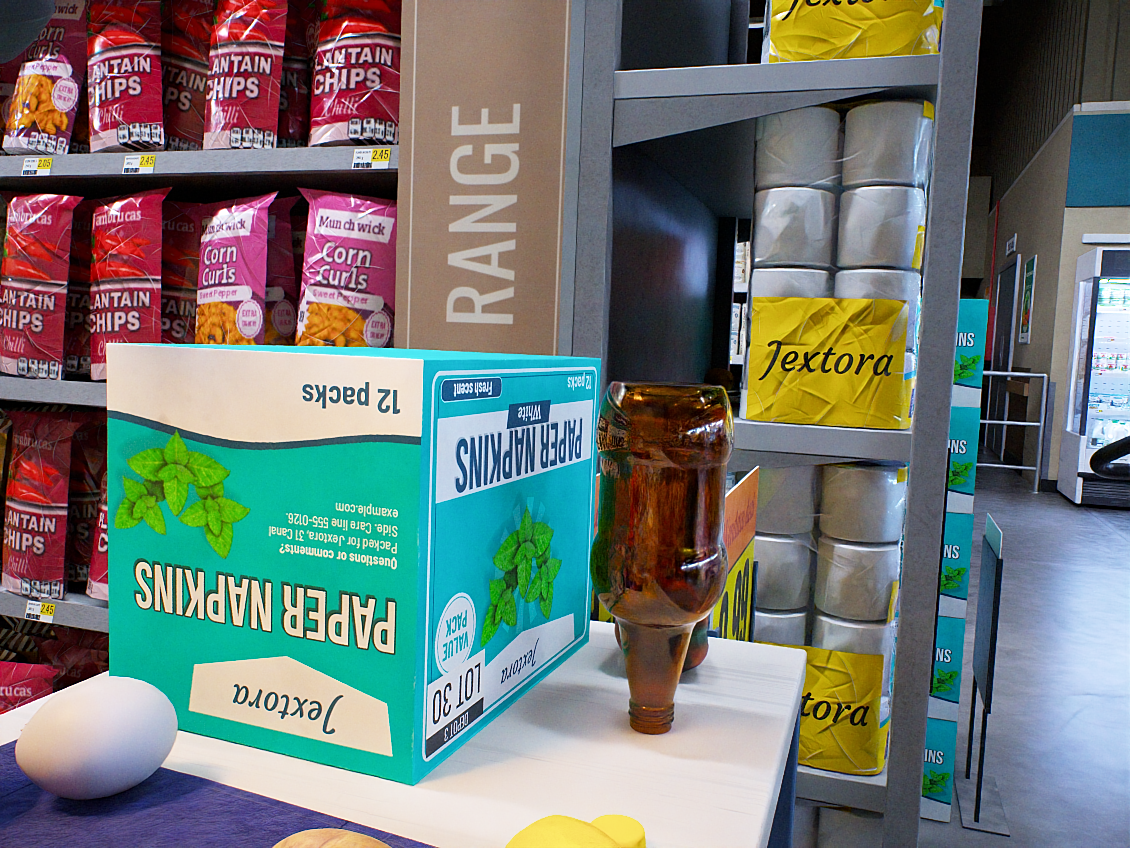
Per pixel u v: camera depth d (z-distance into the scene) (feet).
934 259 3.492
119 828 1.563
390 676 1.775
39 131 5.506
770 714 2.198
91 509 5.852
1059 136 27.148
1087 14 25.372
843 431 3.752
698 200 6.539
